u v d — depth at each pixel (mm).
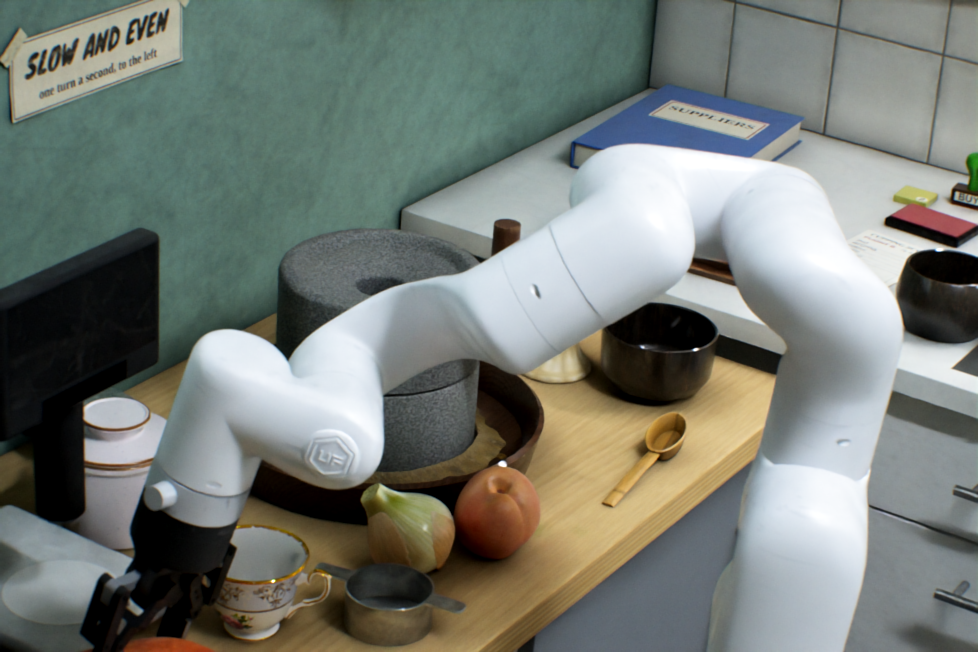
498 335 1593
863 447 1655
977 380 2355
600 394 2378
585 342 2489
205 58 2268
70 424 1828
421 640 1935
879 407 1643
